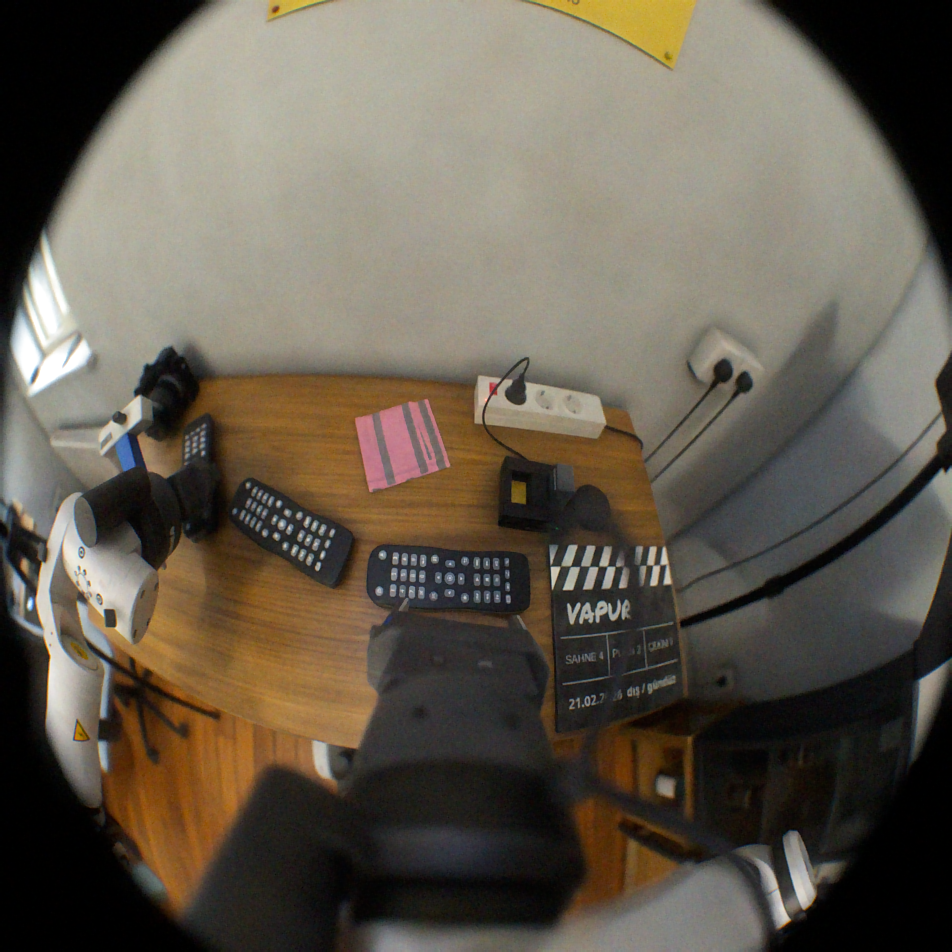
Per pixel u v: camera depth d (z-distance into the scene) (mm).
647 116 181
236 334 375
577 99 183
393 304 394
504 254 345
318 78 133
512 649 168
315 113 167
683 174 226
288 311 370
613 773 876
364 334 429
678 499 958
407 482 407
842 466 453
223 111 107
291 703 251
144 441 317
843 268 204
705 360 426
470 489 421
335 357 456
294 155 199
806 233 205
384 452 415
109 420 406
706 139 177
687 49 89
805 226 198
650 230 299
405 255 337
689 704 974
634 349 466
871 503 333
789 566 642
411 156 237
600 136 214
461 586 332
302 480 374
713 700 854
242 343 392
